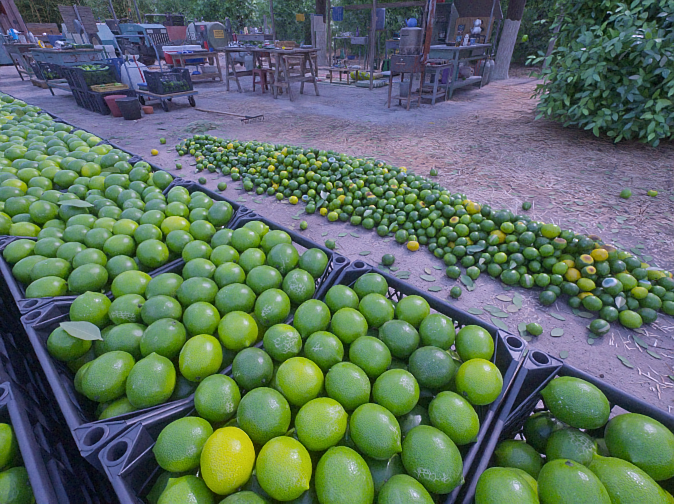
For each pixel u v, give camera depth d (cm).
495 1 673.6
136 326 56.5
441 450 38.1
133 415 45.5
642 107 281.1
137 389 45.9
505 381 48.6
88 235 78.1
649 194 227.1
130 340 54.5
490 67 654.2
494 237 159.2
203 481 38.1
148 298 62.1
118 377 48.0
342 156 248.6
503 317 134.6
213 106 509.7
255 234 77.2
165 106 473.6
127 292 63.8
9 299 91.0
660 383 109.0
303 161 238.8
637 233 186.7
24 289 76.0
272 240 76.9
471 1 707.3
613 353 119.4
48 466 43.6
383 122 413.4
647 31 258.9
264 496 39.4
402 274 158.1
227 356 57.8
